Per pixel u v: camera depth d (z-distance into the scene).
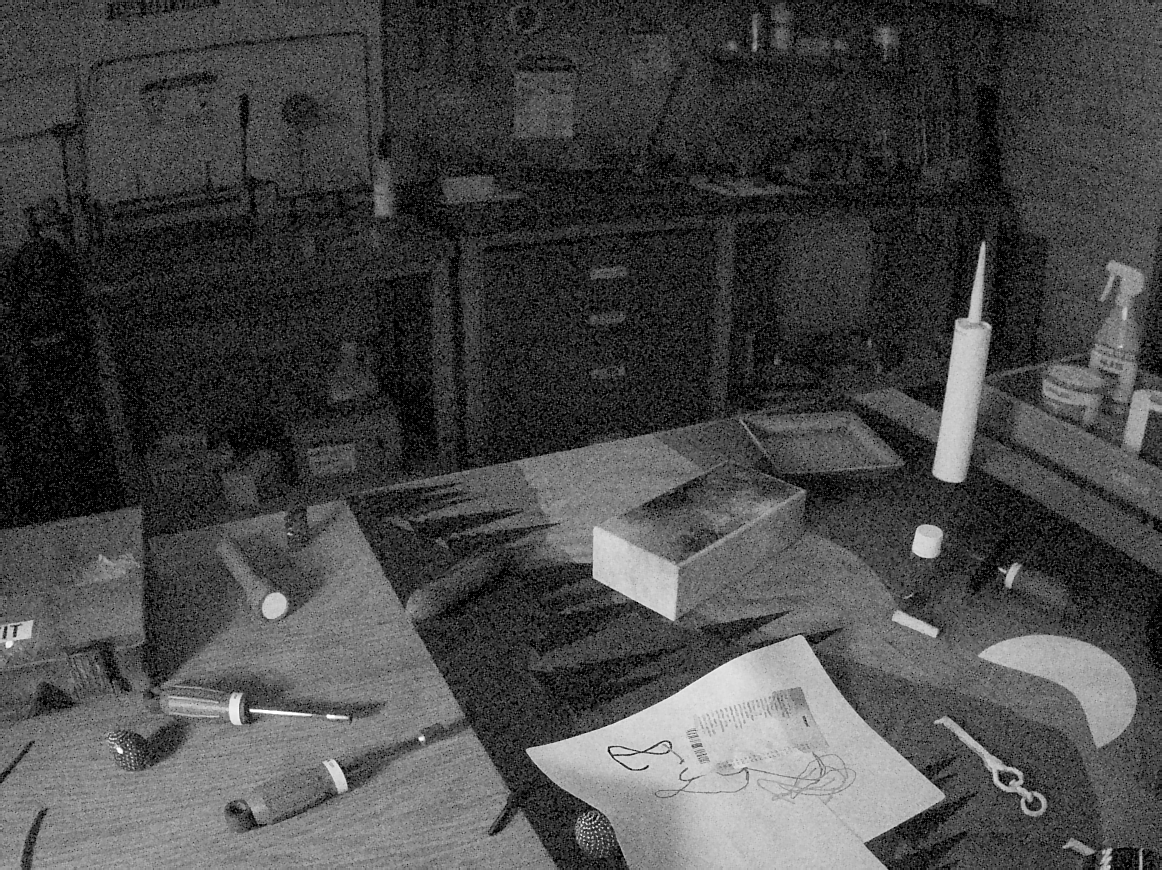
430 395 3.019
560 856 0.632
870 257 3.820
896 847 0.619
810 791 0.683
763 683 0.772
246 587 0.918
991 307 4.080
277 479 2.516
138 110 2.389
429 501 1.137
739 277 3.563
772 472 1.205
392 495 1.151
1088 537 1.025
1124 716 0.722
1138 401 1.215
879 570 0.981
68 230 2.283
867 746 0.726
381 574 0.989
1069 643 0.834
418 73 2.722
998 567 0.935
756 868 0.612
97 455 2.583
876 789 0.678
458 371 2.694
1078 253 3.666
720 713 0.758
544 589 0.961
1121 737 0.697
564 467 1.222
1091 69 3.327
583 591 0.957
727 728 0.749
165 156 2.480
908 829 0.635
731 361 3.095
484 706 0.790
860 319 3.927
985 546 1.018
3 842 0.593
